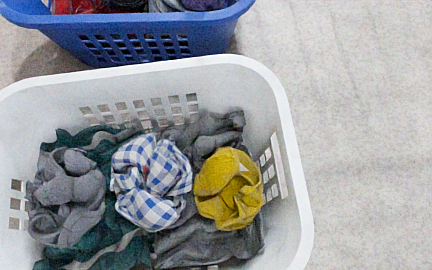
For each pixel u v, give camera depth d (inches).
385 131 33.30
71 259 25.94
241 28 37.57
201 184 24.00
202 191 24.15
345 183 31.85
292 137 22.69
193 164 27.96
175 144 26.45
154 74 24.87
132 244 25.94
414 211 30.85
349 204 31.24
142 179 24.29
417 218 30.65
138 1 30.69
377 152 32.68
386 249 29.93
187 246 25.85
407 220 30.63
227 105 28.84
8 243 24.18
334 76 35.35
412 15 37.34
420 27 36.83
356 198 31.39
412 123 33.46
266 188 27.05
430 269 29.30
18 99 25.01
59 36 29.68
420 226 30.43
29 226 23.88
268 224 27.02
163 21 25.99
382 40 36.49
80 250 25.43
